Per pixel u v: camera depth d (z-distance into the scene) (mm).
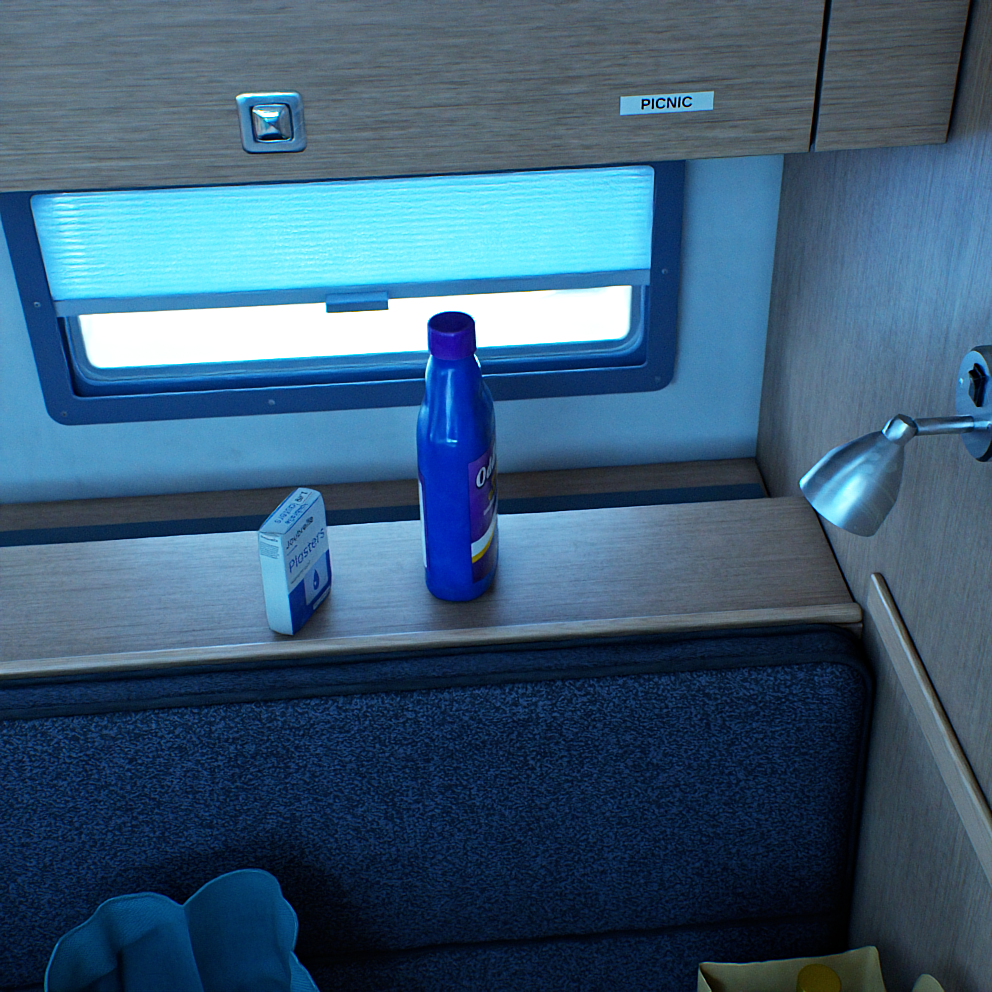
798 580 1369
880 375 1235
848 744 1312
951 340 1073
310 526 1300
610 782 1305
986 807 1059
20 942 1344
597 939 1405
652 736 1282
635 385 1592
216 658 1286
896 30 1004
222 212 1464
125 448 1629
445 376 1248
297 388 1563
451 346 1233
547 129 1022
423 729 1260
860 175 1258
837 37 1003
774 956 1437
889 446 981
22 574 1398
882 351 1226
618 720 1271
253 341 1637
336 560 1405
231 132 1006
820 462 1006
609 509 1460
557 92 1008
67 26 961
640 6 981
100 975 1241
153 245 1474
